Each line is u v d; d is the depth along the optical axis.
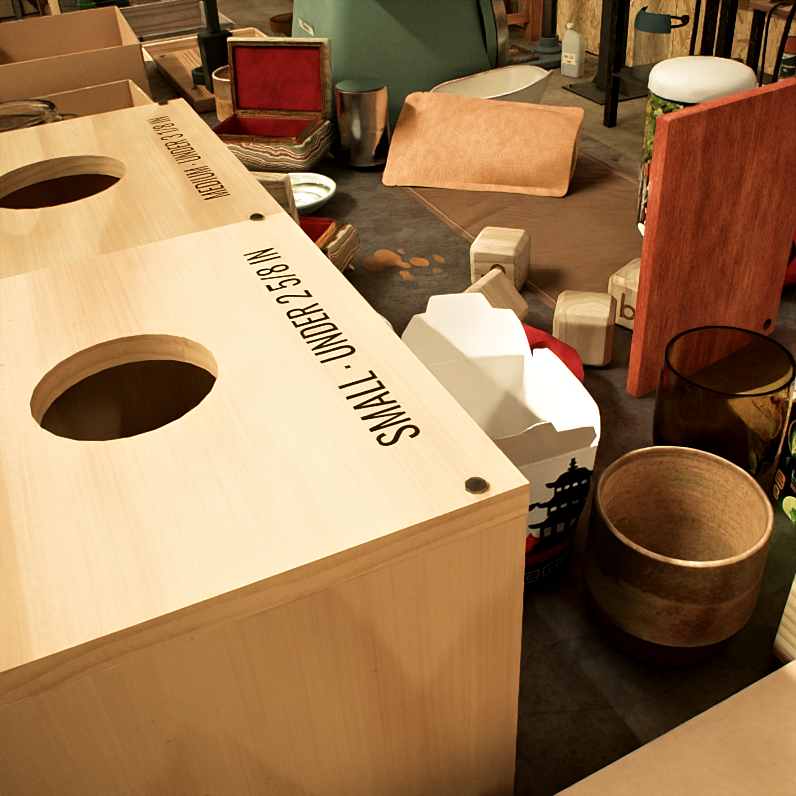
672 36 3.959
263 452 0.279
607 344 0.648
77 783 0.246
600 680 0.438
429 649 0.283
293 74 1.025
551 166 0.923
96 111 1.039
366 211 0.925
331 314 0.348
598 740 0.411
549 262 0.807
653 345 0.610
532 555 0.474
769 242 0.630
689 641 0.420
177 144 0.526
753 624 0.461
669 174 0.534
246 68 1.039
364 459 0.274
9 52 1.354
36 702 0.223
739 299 0.643
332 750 0.290
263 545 0.245
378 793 0.316
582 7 4.501
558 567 0.497
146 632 0.227
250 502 0.260
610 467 0.449
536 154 0.928
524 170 0.930
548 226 0.870
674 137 0.521
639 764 0.325
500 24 1.094
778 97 0.557
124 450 0.284
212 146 0.520
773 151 0.581
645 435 0.596
